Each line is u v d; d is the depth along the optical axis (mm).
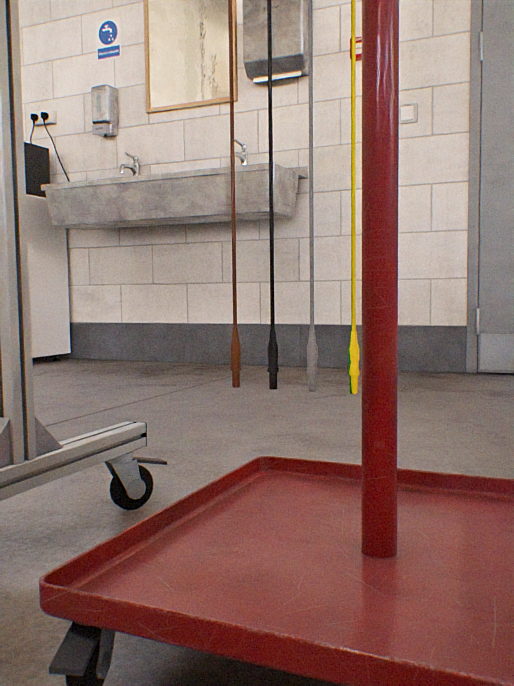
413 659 512
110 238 3569
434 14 2814
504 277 2778
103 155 3545
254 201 2795
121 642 697
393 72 668
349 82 2983
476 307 2831
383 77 666
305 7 2937
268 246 3203
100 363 3466
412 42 2859
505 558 702
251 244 3238
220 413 2000
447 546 736
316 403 2155
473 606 597
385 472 699
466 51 2774
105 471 1366
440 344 2911
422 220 2901
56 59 3620
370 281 687
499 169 2753
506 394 2288
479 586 636
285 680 625
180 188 2924
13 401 863
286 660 499
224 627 519
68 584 640
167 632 541
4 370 863
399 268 2958
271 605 603
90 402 2232
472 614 582
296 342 3184
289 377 2810
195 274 3377
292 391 2418
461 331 2871
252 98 3177
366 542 712
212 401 2220
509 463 1388
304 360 3174
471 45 2757
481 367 2843
